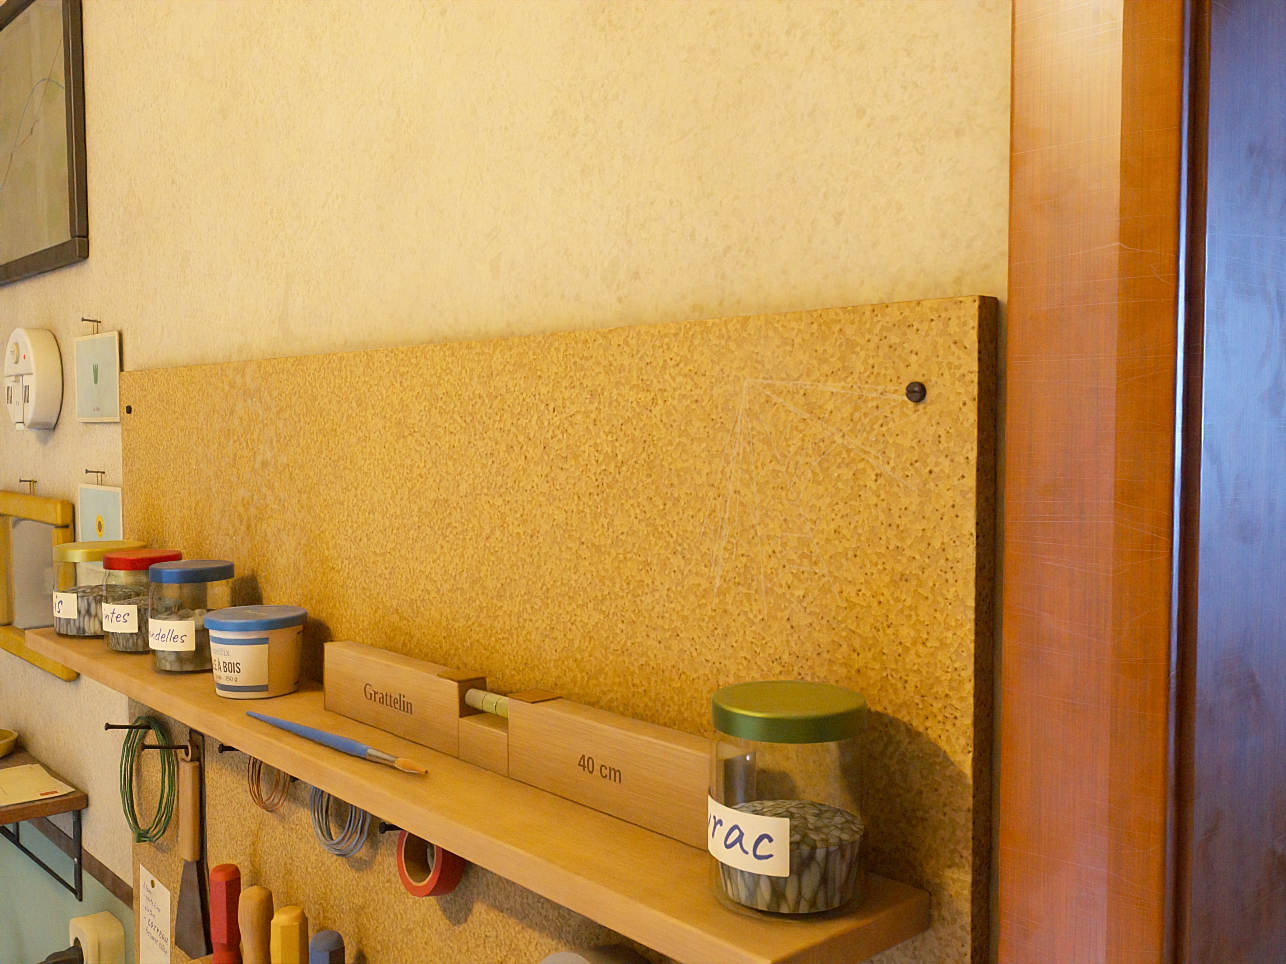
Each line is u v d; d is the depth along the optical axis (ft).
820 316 1.862
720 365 2.026
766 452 1.956
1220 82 1.488
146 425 4.017
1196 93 1.479
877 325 1.782
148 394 3.993
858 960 1.640
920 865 1.762
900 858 1.788
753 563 1.987
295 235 3.277
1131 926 1.535
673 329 2.108
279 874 3.383
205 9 3.662
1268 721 1.668
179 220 3.875
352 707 2.755
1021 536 1.623
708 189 2.104
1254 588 1.618
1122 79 1.495
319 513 3.121
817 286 1.931
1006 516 1.640
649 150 2.213
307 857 3.248
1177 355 1.476
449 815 2.089
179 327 3.909
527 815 2.088
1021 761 1.636
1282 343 1.649
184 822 3.768
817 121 1.919
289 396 3.224
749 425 1.982
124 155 4.221
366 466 2.930
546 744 2.210
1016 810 1.644
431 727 2.504
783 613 1.942
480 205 2.621
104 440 4.489
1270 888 1.696
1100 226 1.524
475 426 2.575
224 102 3.585
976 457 1.667
